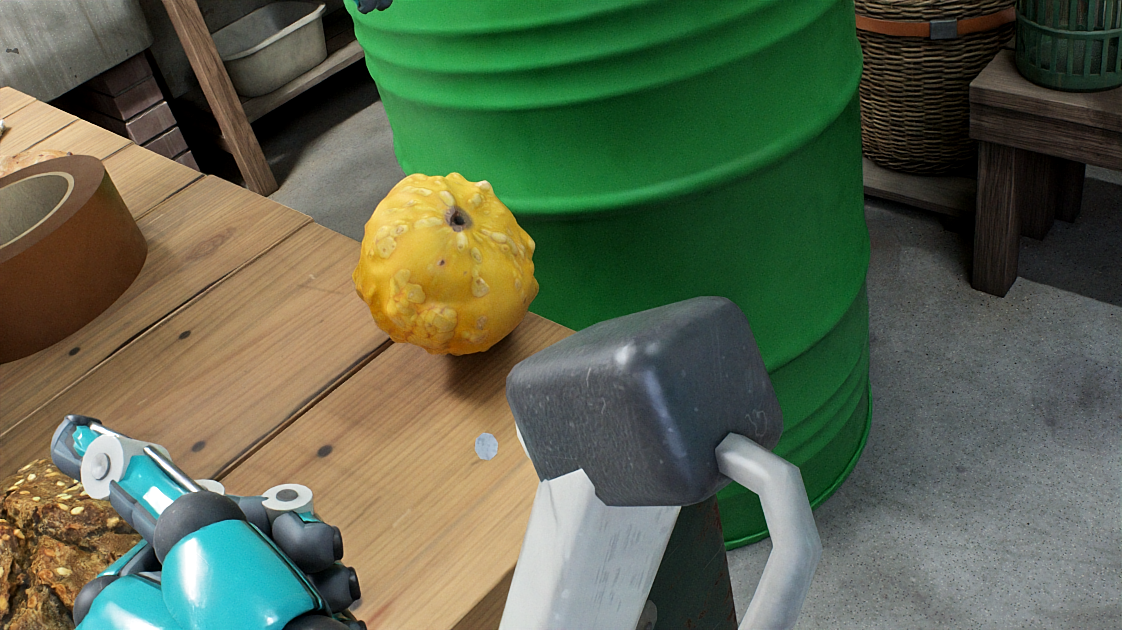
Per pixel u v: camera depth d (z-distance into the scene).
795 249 1.019
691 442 0.066
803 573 0.061
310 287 0.403
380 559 0.274
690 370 0.067
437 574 0.265
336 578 0.162
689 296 1.003
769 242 0.993
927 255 1.653
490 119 0.904
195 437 0.339
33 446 0.358
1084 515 1.161
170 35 2.699
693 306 0.071
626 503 0.072
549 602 0.079
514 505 0.279
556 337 0.337
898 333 1.515
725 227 0.960
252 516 0.163
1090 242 1.574
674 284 0.991
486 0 0.818
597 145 0.891
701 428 0.067
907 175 1.764
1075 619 1.053
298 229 0.449
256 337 0.382
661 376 0.066
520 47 0.839
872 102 1.698
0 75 1.878
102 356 0.399
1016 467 1.250
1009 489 1.225
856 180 1.089
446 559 0.268
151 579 0.136
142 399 0.366
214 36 2.635
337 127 2.715
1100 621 1.041
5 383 0.401
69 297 0.415
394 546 0.277
